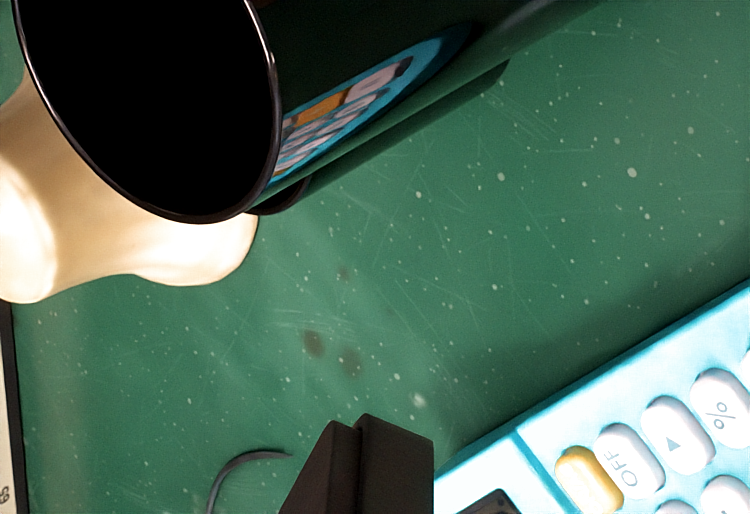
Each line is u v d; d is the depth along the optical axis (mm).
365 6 252
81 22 282
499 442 388
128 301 498
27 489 587
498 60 294
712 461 358
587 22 350
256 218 442
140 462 533
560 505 386
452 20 268
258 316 462
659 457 366
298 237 437
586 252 377
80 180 418
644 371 359
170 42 296
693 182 351
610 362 379
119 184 276
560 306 390
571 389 382
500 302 401
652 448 366
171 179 278
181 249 444
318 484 118
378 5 254
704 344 347
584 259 379
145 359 506
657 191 357
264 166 250
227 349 478
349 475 117
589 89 357
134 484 541
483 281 402
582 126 362
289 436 477
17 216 412
